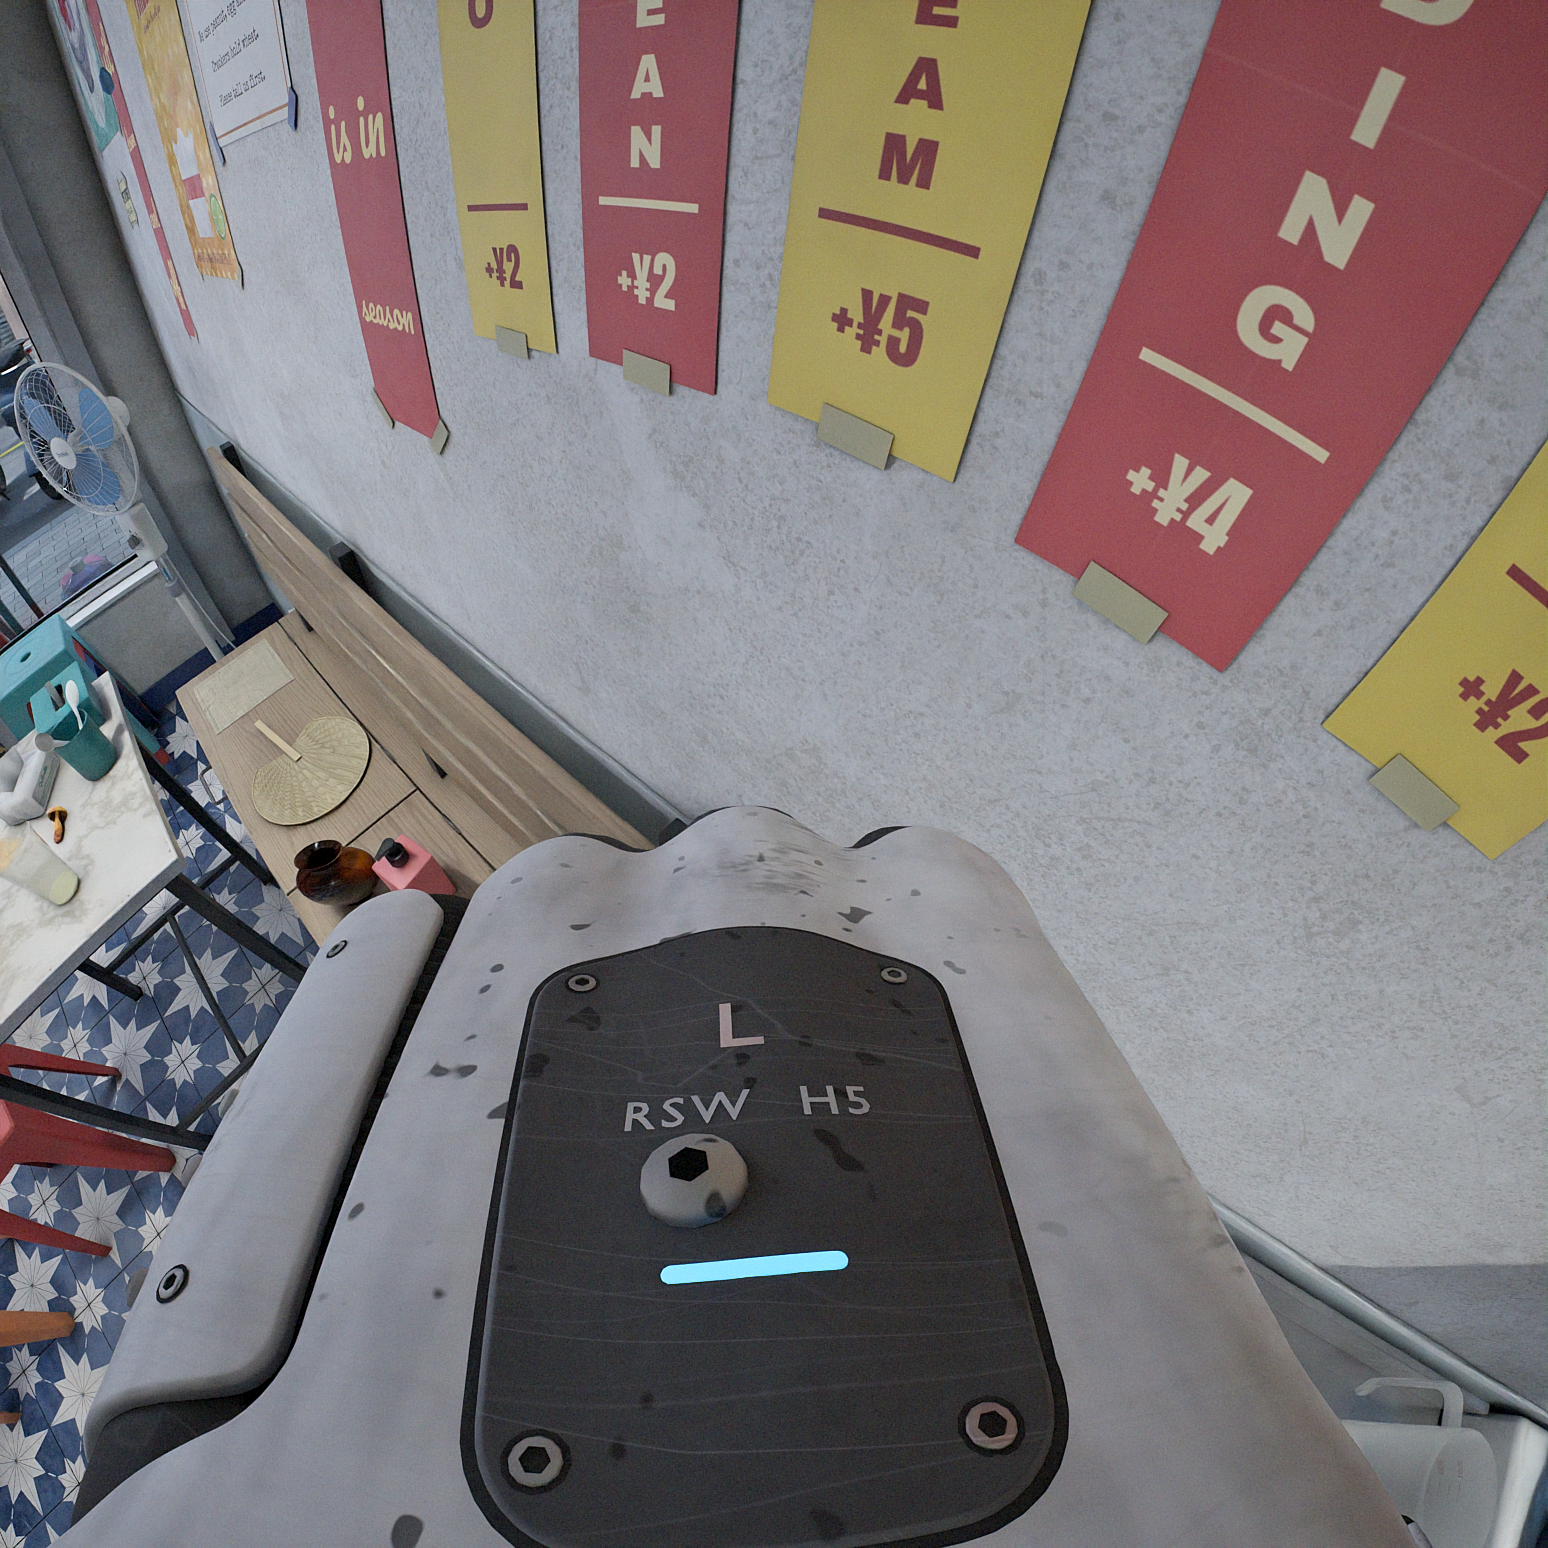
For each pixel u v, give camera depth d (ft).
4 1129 1.965
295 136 0.942
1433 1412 0.994
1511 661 0.383
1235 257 0.371
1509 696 0.399
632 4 0.462
